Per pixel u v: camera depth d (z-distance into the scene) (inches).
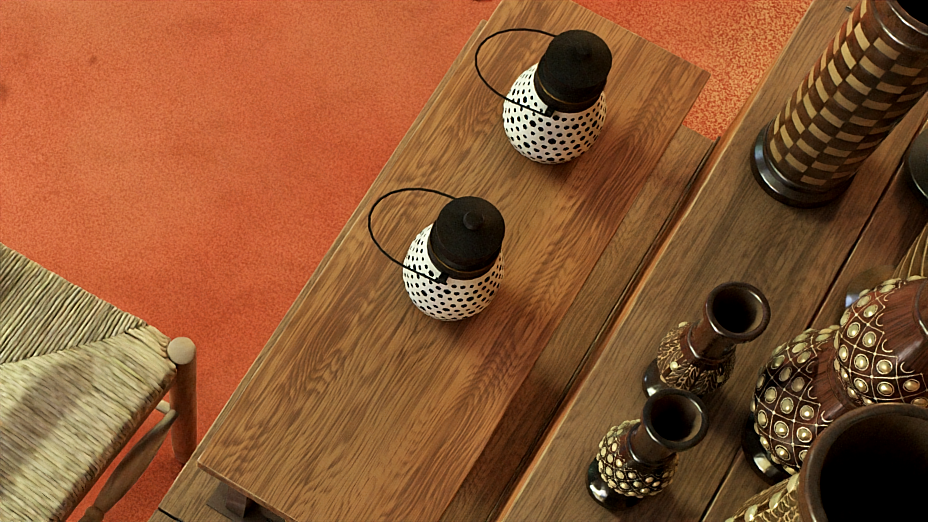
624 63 69.24
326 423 64.63
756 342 58.34
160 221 109.72
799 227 59.72
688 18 114.26
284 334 65.78
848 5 62.58
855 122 54.28
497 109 68.67
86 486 85.04
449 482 63.83
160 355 86.53
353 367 65.32
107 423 85.20
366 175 110.67
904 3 52.79
